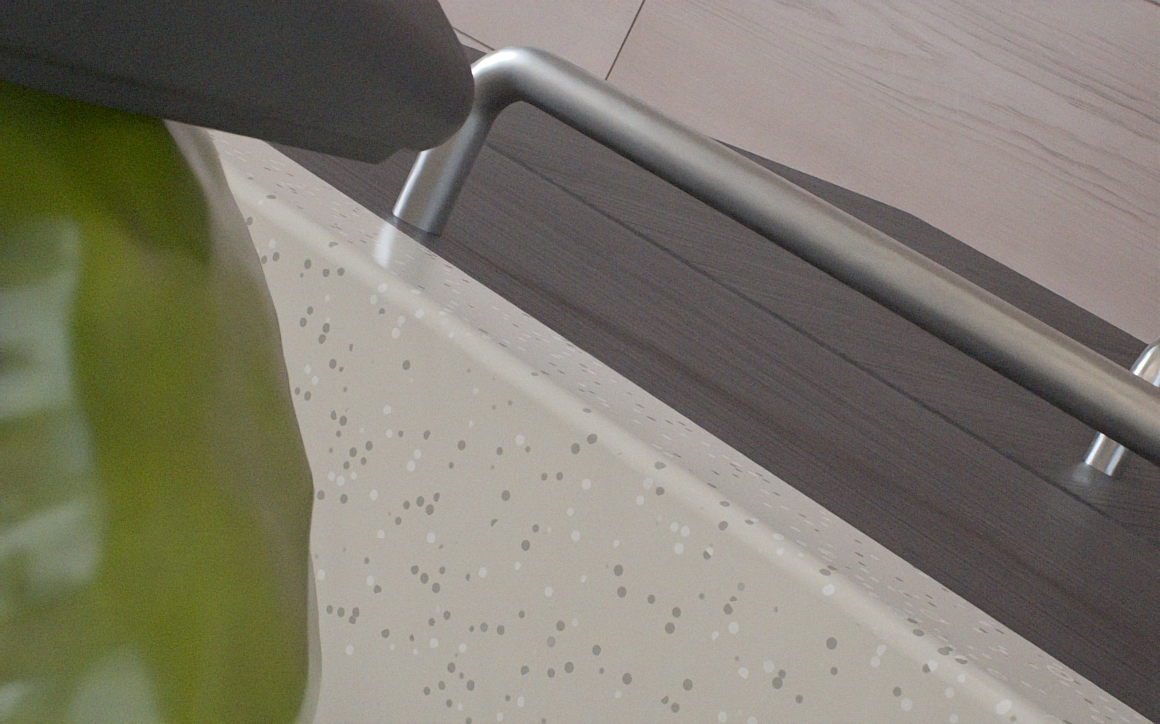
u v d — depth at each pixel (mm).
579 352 295
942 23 1214
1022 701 228
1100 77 1154
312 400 288
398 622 275
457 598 270
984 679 230
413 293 283
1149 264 1126
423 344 278
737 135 1285
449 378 275
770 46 1279
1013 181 1177
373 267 287
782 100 1270
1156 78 1135
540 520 264
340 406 285
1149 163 1132
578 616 259
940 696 231
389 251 300
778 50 1275
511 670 264
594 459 261
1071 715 230
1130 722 239
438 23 52
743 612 246
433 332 278
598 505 260
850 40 1248
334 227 298
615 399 276
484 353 273
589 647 258
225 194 51
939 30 1215
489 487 269
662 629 252
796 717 241
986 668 233
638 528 256
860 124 1237
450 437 274
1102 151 1149
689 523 252
